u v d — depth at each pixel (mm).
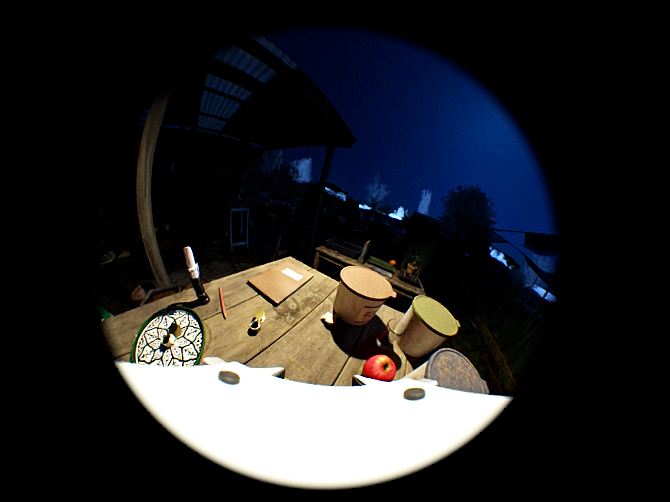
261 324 233
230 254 1814
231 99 389
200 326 149
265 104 631
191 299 197
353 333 267
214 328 171
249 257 1914
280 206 1596
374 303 249
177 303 161
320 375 157
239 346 164
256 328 206
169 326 100
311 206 5121
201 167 1297
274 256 1748
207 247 1744
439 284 2572
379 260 1315
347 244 1469
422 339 177
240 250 2055
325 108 651
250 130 1306
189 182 1234
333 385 141
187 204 1157
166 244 1027
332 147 1347
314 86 394
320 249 1278
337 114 776
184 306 168
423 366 105
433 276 3078
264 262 1890
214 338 151
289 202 4019
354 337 255
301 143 1648
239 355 147
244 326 211
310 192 4684
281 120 1011
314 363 179
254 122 1042
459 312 1425
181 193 1182
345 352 213
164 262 916
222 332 173
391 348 225
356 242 3854
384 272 1043
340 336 253
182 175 1034
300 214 3970
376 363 148
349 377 157
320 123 1031
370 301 246
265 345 189
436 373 75
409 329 216
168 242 1058
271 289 338
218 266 1416
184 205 1109
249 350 165
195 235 1465
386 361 149
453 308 1524
